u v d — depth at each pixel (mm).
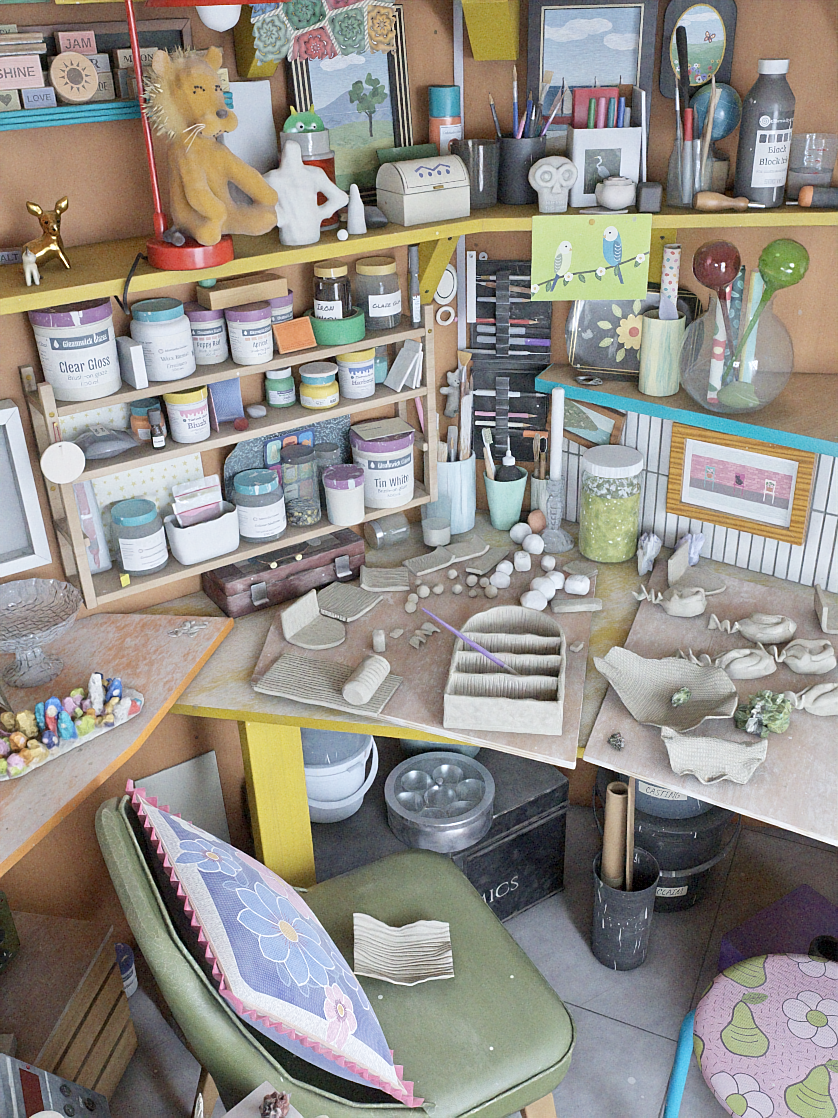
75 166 1503
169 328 1560
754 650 1600
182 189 1359
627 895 1946
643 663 1578
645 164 1651
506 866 2095
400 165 1574
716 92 1578
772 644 1670
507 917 2164
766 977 1485
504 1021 1424
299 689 1585
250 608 1812
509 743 1471
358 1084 1348
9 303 1298
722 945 2011
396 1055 1382
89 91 1386
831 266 1791
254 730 1608
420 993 1465
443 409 2035
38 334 1496
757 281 1650
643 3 1640
